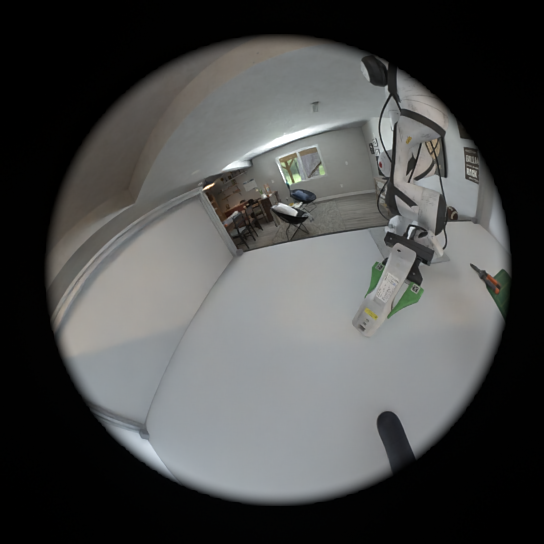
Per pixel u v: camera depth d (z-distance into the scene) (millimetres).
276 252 791
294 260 664
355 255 525
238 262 887
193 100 327
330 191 4029
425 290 269
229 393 284
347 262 515
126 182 781
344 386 219
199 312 636
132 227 341
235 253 953
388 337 253
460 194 427
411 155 197
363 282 414
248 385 295
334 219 2831
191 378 346
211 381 326
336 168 3424
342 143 2779
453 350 109
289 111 902
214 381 325
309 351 324
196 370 371
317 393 230
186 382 334
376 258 462
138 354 306
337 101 693
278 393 258
